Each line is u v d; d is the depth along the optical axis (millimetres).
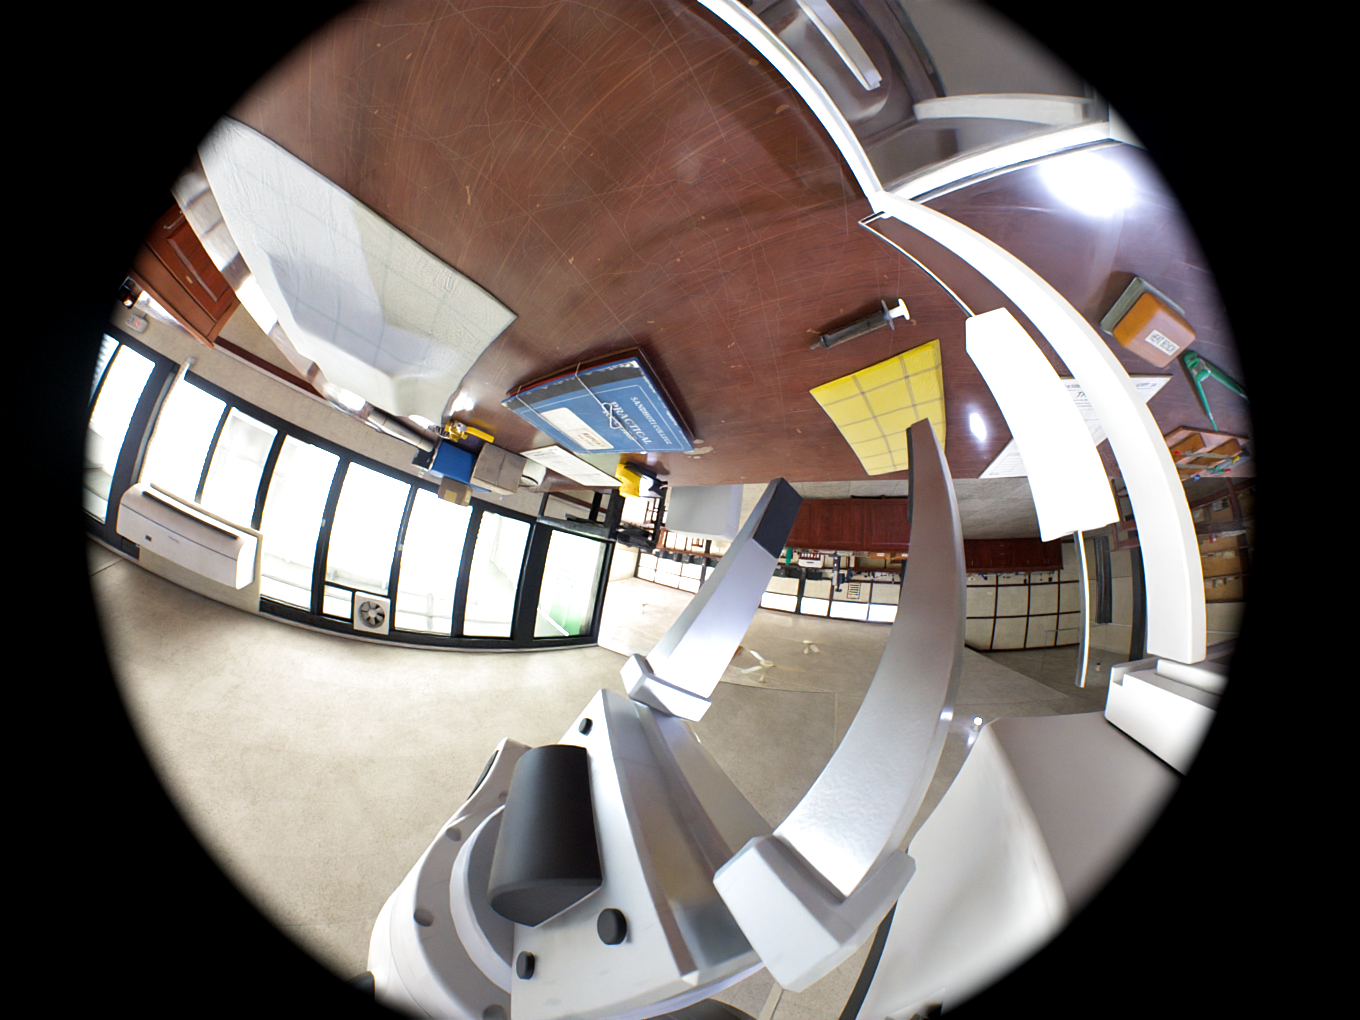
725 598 80
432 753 482
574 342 228
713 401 300
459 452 678
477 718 899
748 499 3748
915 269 72
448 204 58
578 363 258
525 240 108
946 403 160
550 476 873
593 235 112
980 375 106
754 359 216
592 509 2034
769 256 112
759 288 140
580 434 406
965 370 114
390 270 87
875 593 4884
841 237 80
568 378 257
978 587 2974
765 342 191
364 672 567
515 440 554
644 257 130
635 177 70
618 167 63
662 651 74
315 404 526
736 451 423
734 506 1886
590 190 77
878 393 195
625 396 281
